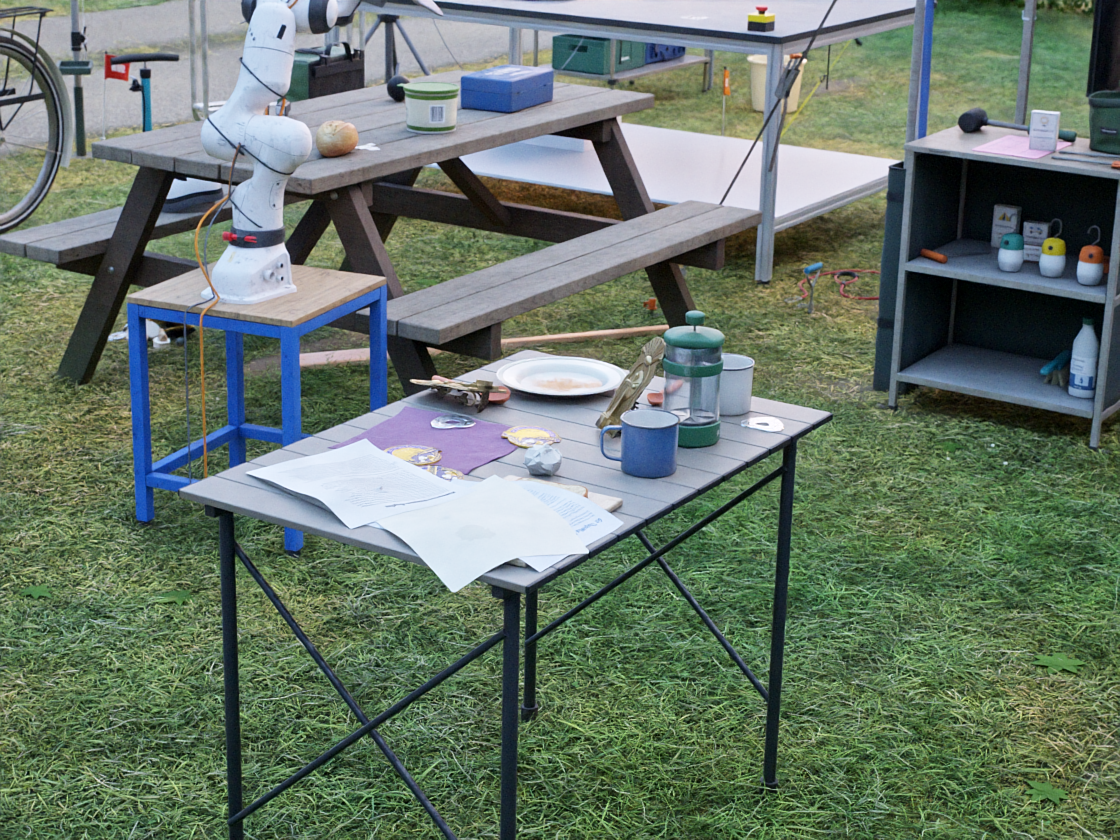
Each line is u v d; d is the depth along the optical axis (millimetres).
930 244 5690
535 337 6199
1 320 6304
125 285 5535
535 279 5192
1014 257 5445
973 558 4612
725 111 10181
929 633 4232
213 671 4002
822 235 7651
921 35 5583
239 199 4529
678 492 2996
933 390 5827
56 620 4168
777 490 5050
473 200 6088
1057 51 12521
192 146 5182
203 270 4471
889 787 3611
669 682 4003
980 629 4277
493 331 4940
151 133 5337
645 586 4443
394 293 5018
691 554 4640
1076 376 5454
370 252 5015
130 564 4503
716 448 3187
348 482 2960
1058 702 3961
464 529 2768
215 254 7137
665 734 3764
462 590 4368
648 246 5560
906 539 4743
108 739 3716
